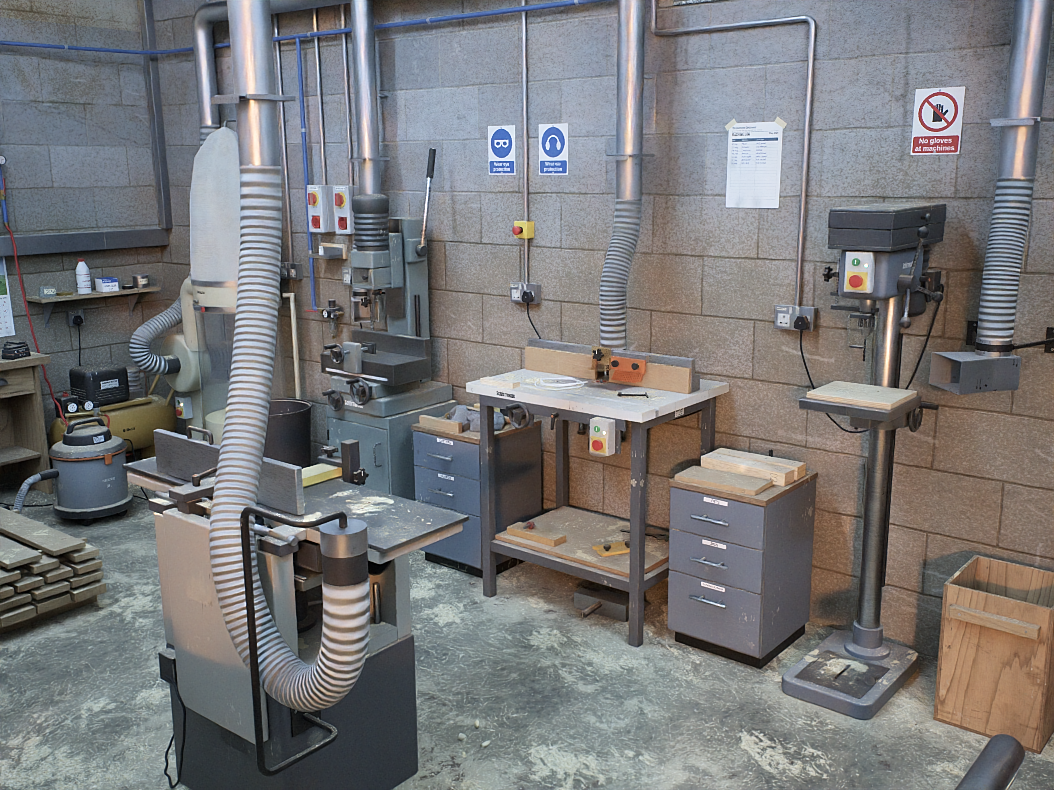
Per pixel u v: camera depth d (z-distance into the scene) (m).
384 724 2.836
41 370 5.807
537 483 4.505
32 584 3.880
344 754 2.733
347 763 2.746
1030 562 3.384
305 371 5.594
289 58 5.219
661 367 3.792
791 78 3.596
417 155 4.783
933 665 3.589
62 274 5.825
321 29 5.035
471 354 4.792
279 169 2.588
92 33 5.780
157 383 6.368
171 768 3.025
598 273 4.256
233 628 2.358
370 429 4.587
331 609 2.153
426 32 4.614
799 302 3.704
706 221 3.900
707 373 4.015
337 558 2.125
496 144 4.470
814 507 3.714
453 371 4.886
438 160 4.706
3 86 5.459
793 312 3.702
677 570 3.660
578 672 3.551
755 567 3.457
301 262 5.450
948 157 3.319
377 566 2.613
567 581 4.314
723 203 3.843
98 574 4.067
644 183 4.042
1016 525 3.390
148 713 3.325
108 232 5.893
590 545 3.999
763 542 3.427
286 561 2.504
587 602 4.017
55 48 5.536
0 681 3.549
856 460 3.694
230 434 2.460
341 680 2.208
